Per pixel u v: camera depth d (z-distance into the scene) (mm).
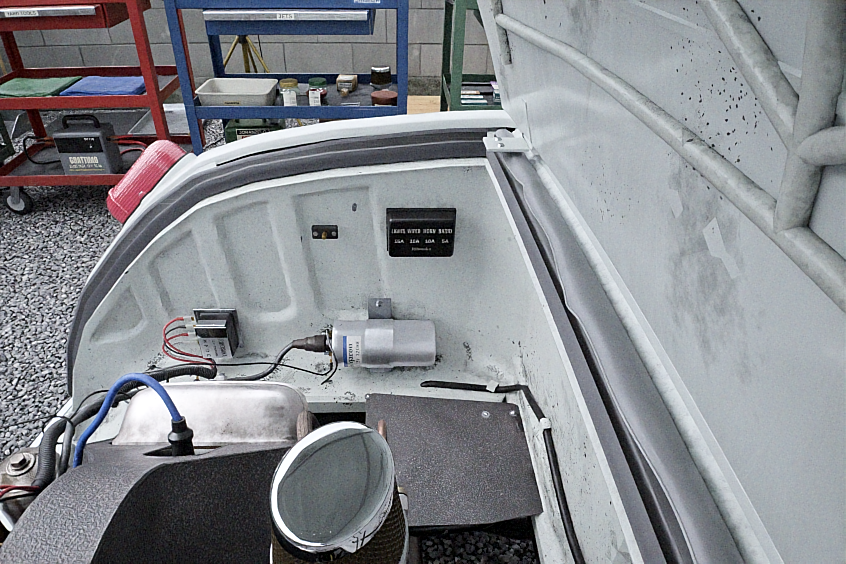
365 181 699
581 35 378
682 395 309
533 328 725
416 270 781
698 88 241
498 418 767
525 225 498
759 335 215
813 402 185
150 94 1967
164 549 384
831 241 171
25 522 306
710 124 236
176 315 815
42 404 1438
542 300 434
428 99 3331
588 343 361
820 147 155
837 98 155
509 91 626
